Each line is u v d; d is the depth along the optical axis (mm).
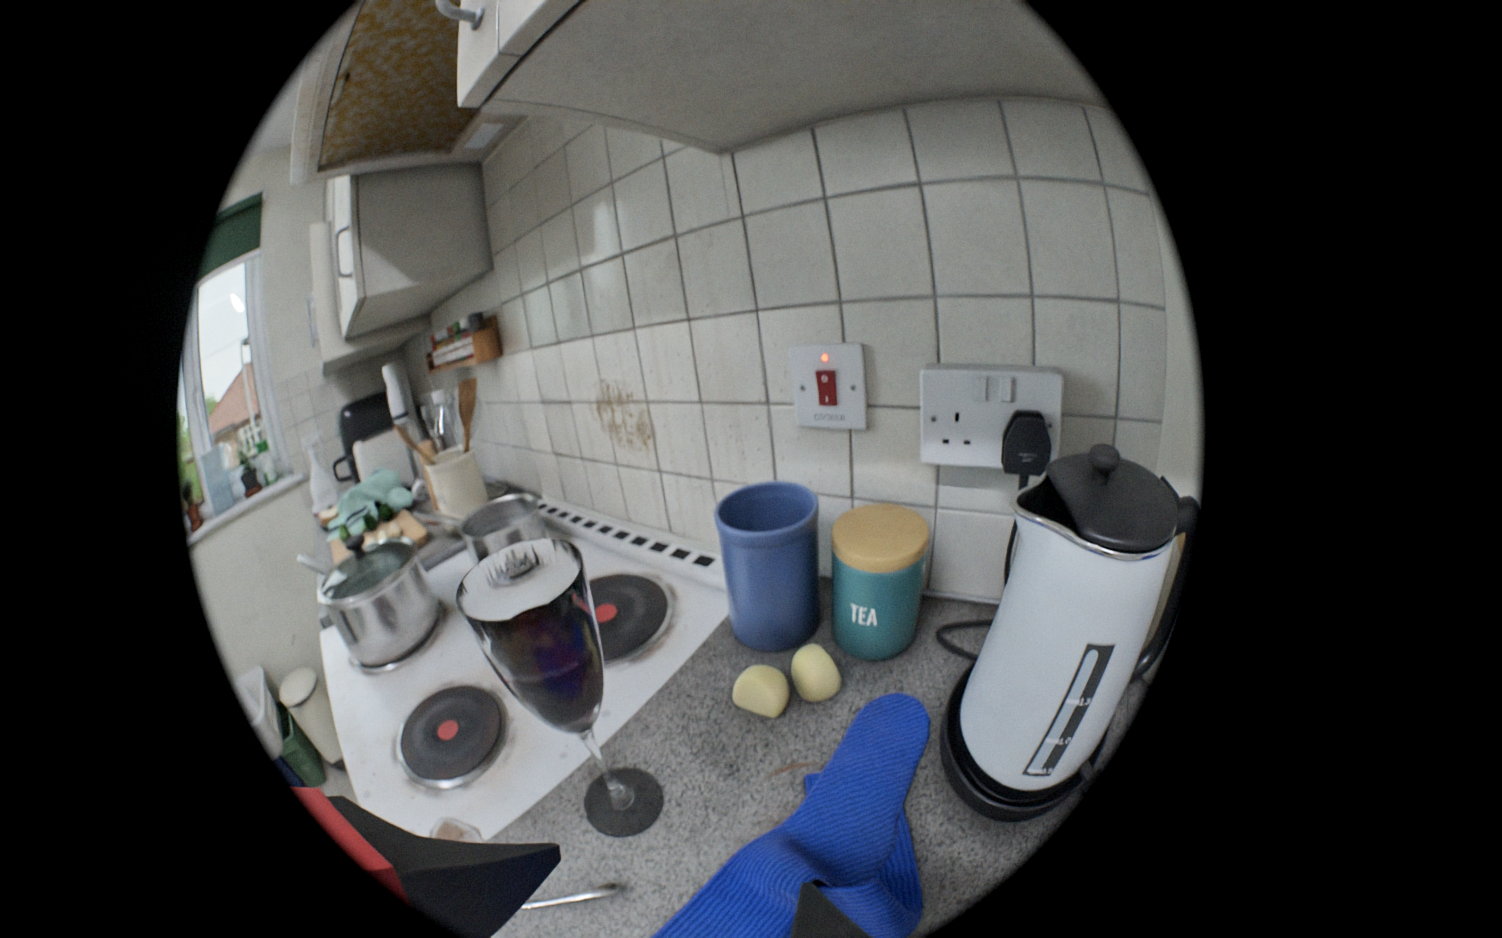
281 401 1061
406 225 634
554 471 871
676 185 482
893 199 337
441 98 454
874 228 359
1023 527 183
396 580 462
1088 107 160
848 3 148
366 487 917
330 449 1259
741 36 191
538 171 636
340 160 452
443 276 717
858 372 409
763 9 162
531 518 672
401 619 460
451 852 53
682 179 474
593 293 634
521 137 640
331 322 881
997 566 363
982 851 137
